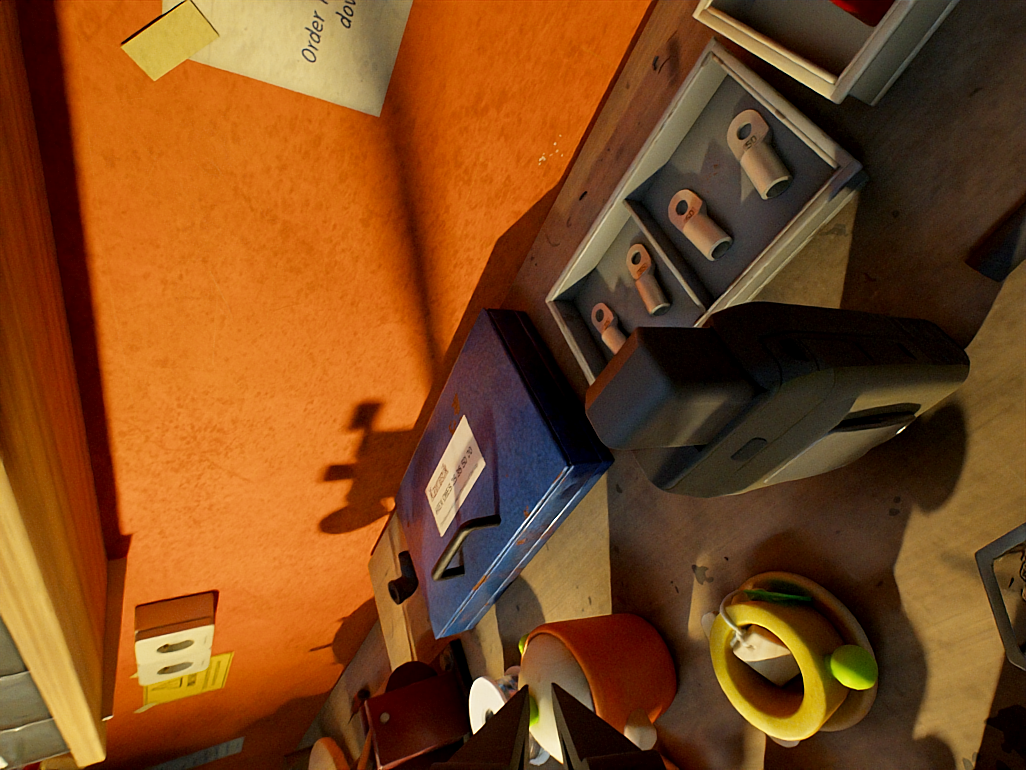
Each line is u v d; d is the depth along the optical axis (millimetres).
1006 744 194
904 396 162
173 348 402
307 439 544
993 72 194
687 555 311
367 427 565
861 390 143
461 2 298
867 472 231
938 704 211
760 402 133
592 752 158
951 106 204
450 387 470
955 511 205
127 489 503
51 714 415
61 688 362
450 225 409
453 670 539
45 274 282
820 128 245
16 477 219
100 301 354
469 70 327
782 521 263
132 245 334
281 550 701
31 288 250
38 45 249
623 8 333
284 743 1624
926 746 214
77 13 245
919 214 214
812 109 248
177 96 283
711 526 297
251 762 1660
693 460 151
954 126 204
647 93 331
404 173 363
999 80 193
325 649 1080
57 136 278
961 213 202
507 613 475
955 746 206
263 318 411
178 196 321
